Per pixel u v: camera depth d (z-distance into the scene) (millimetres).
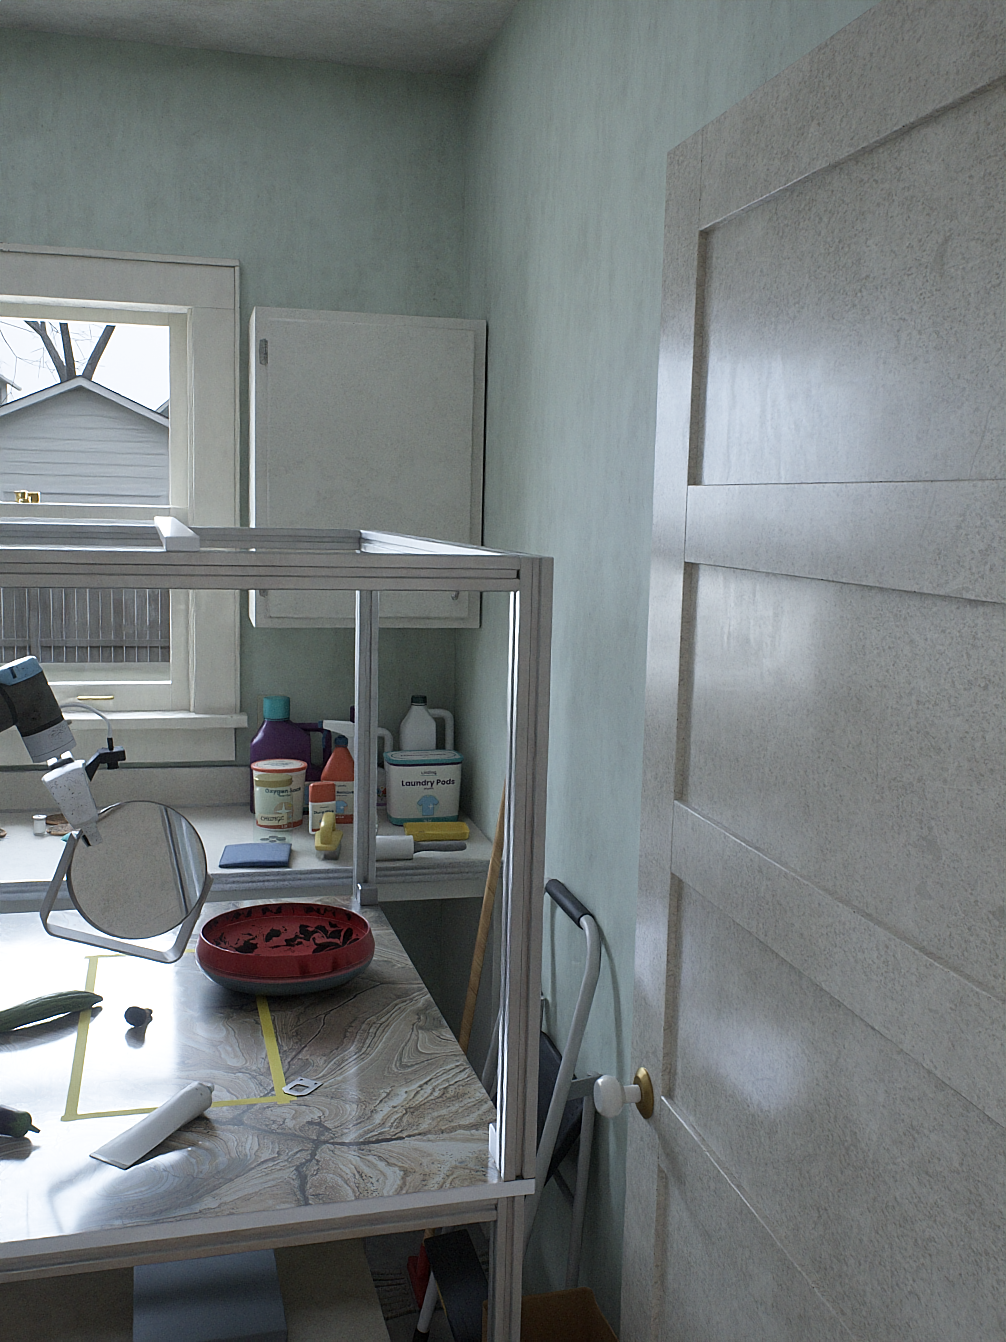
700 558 1492
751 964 1390
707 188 1465
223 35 3011
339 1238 1538
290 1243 1522
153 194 3123
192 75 3108
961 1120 1015
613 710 2184
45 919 1824
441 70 3214
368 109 3216
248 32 2987
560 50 2462
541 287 2603
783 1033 1317
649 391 2006
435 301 3318
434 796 3180
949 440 1025
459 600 3107
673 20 1898
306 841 3013
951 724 1025
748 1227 1377
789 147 1267
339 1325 2344
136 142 3098
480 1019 3082
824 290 1222
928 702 1056
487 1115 1745
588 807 2323
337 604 3037
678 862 1565
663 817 1613
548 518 2565
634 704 2082
